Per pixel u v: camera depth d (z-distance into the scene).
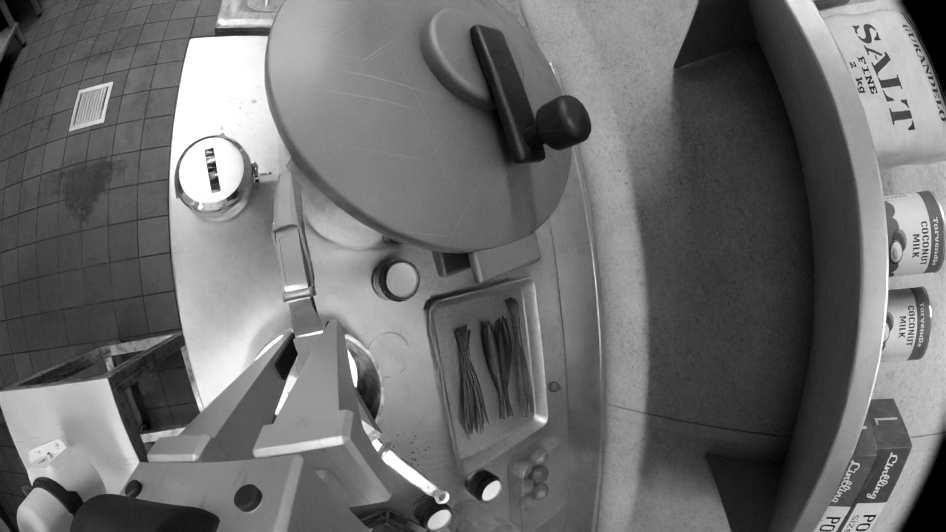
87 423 0.250
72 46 0.467
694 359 0.432
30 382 0.209
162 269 0.887
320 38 0.169
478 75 0.207
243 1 0.329
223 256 0.334
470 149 0.222
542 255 0.644
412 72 0.197
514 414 0.578
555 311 0.659
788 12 0.078
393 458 0.357
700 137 0.377
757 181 0.309
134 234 0.818
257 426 0.093
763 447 0.292
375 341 0.440
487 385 0.544
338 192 0.185
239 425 0.083
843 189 0.098
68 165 0.598
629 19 0.413
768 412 0.297
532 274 0.623
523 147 0.203
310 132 0.173
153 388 0.815
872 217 0.066
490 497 0.479
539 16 0.584
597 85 0.519
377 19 0.185
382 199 0.197
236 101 0.340
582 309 0.619
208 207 0.276
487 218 0.240
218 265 0.329
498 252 0.252
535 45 0.308
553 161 0.289
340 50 0.174
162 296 0.881
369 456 0.068
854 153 0.071
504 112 0.201
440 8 0.215
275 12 0.361
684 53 0.324
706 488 0.377
